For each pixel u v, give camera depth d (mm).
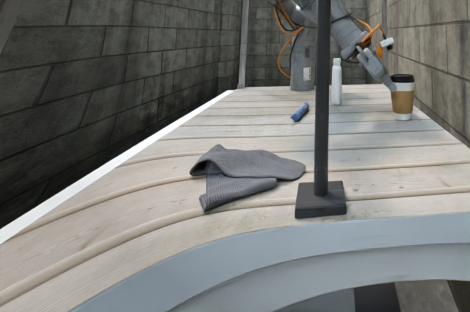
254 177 403
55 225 393
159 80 2436
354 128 649
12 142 1635
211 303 311
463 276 343
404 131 630
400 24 2069
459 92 1046
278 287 318
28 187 1740
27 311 310
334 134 609
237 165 435
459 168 452
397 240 328
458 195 375
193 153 501
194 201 366
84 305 296
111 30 1938
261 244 310
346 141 570
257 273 316
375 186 398
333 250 318
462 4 1028
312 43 1103
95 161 1963
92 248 341
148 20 2289
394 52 2288
